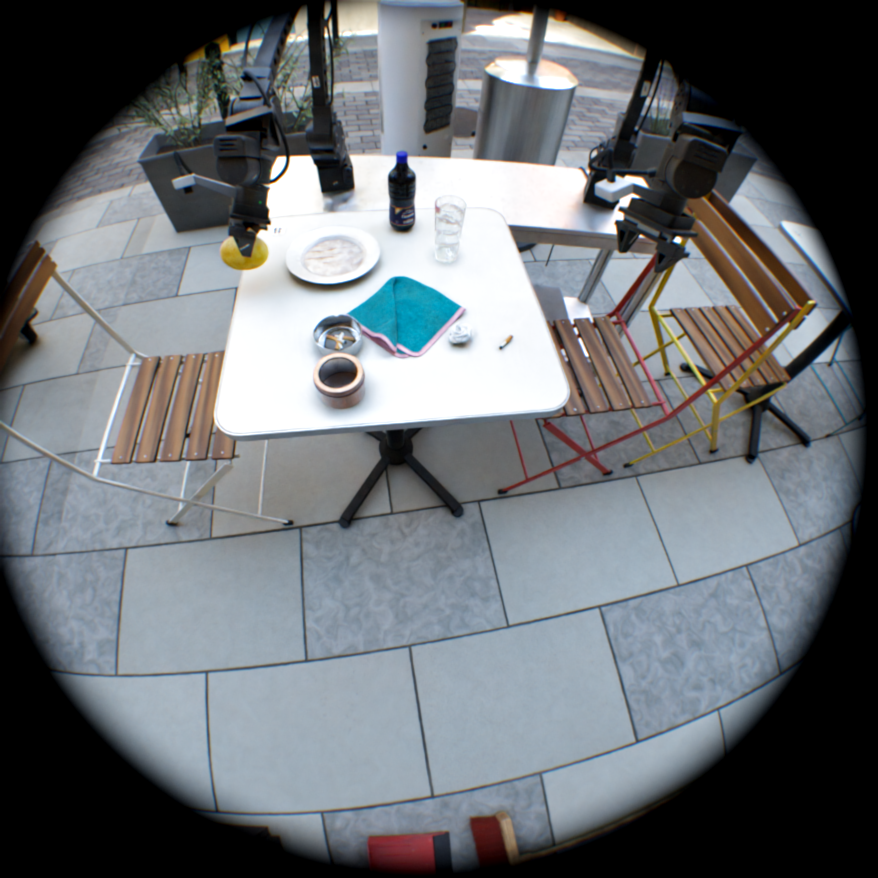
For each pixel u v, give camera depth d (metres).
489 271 0.807
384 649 1.101
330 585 1.183
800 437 1.483
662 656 1.101
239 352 0.679
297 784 0.917
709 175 0.416
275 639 1.100
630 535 1.289
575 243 1.028
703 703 1.028
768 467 1.434
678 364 1.674
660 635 1.132
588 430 1.487
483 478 1.375
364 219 0.885
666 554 1.259
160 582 1.157
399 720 1.011
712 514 1.332
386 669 1.075
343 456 1.398
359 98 3.045
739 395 1.606
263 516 1.186
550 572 1.224
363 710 1.020
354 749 0.970
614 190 0.456
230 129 0.568
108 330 0.941
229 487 1.324
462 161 1.149
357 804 0.900
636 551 1.263
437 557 1.236
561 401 0.651
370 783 0.929
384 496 1.330
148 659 1.044
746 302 0.731
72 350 1.606
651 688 1.056
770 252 0.728
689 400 0.912
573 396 0.997
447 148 1.724
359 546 1.245
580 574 1.223
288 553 1.225
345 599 1.165
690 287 1.949
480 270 0.807
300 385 0.648
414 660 1.090
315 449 1.407
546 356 0.698
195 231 2.037
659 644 1.118
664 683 1.062
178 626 1.098
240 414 0.617
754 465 1.436
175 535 1.233
